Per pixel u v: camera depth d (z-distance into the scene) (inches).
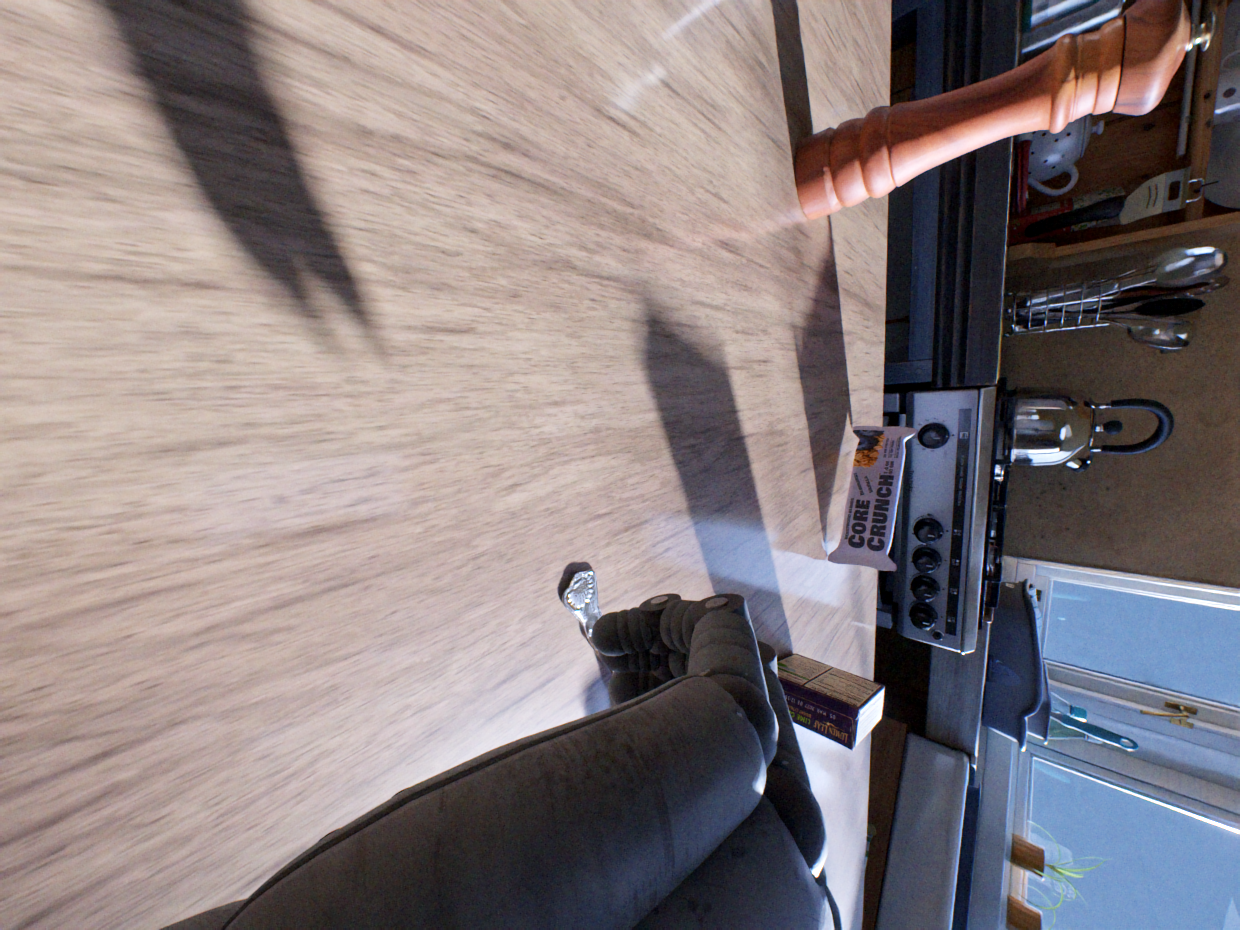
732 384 10.47
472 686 5.68
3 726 2.92
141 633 3.41
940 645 31.96
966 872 36.60
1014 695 41.38
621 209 7.22
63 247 3.00
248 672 3.93
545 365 6.25
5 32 2.74
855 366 18.61
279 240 3.91
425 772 5.27
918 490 31.02
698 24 8.53
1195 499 37.10
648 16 7.42
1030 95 9.36
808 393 14.45
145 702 3.44
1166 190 30.47
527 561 6.23
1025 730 40.53
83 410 3.12
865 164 11.44
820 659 17.44
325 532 4.33
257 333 3.84
